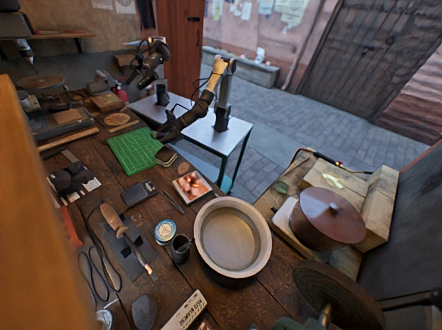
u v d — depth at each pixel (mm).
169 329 371
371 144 2616
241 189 1762
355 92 3179
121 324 393
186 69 2425
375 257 563
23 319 79
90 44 1425
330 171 832
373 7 2622
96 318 92
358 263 591
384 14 2575
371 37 2762
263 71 3909
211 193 682
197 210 621
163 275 468
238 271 449
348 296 312
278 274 494
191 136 1006
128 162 762
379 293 453
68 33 1187
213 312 422
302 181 787
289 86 3878
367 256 604
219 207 591
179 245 517
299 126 2833
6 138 167
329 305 341
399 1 2434
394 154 2469
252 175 1922
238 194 1712
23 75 1254
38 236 106
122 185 673
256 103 3359
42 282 90
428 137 2697
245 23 4017
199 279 469
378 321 289
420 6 2331
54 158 746
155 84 1146
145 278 460
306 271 365
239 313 425
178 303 428
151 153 818
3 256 97
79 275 102
